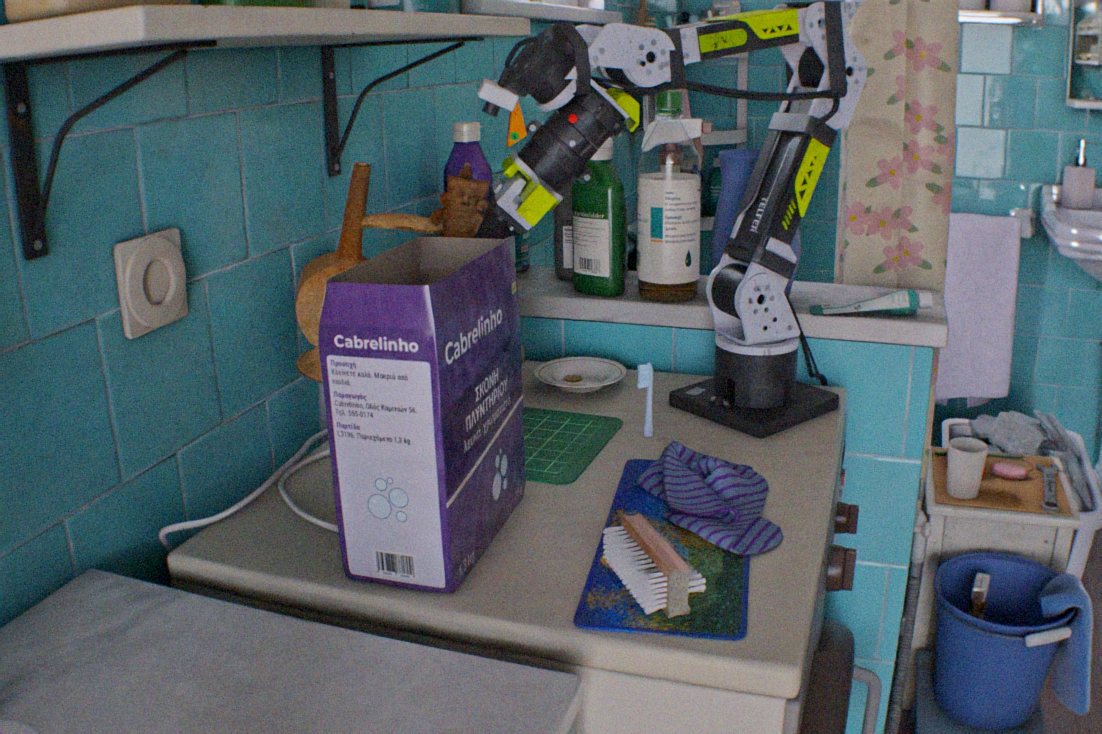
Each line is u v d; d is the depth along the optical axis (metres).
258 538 0.829
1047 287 2.752
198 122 0.886
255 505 0.891
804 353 1.181
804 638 0.674
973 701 1.542
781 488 0.906
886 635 1.295
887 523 1.248
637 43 0.898
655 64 0.911
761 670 0.644
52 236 0.728
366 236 1.213
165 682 0.627
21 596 0.718
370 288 0.685
